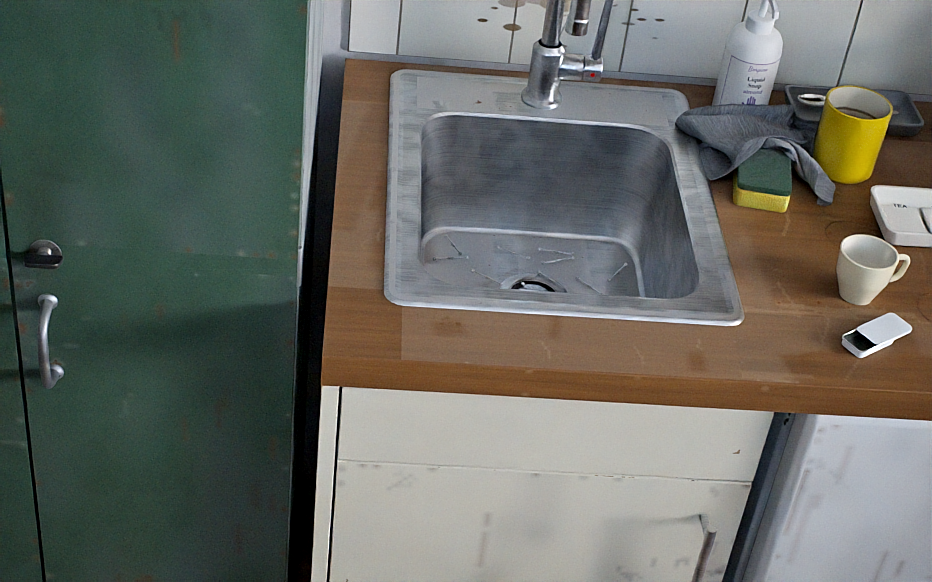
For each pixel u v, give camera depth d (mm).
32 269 1573
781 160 1841
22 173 1498
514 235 2009
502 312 1608
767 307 1660
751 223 1785
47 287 1588
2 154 1484
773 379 1566
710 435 1660
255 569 1871
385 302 1602
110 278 1583
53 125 1465
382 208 1736
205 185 1512
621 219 2002
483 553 1772
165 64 1425
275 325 1627
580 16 1659
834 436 1630
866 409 1586
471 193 1978
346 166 1796
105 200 1521
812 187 1833
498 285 1921
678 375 1556
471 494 1710
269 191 1518
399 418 1634
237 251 1564
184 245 1558
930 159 1938
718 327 1624
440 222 1997
